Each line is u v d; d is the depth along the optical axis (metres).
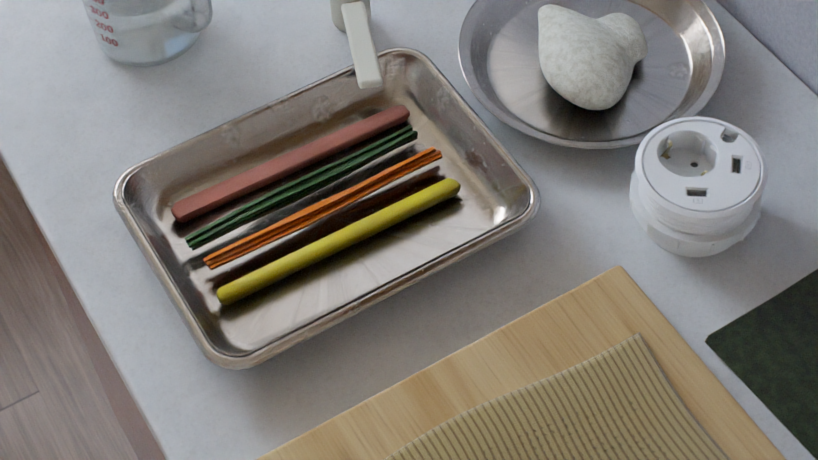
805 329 0.920
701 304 0.939
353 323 0.941
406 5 1.117
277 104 1.021
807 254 0.959
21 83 1.084
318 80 1.034
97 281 0.969
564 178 1.007
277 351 0.898
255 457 0.884
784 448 0.873
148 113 1.060
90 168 1.030
